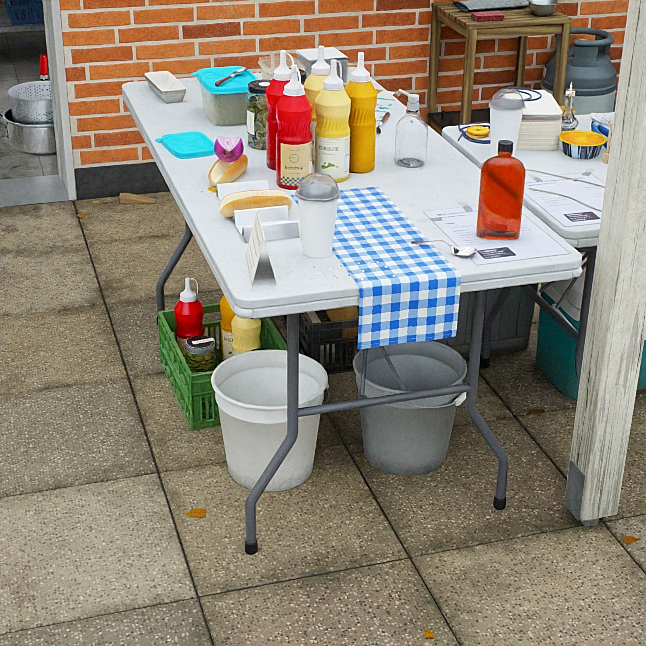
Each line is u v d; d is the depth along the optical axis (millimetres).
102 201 4710
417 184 2860
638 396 3449
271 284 2362
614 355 2636
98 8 4421
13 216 4563
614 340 2617
